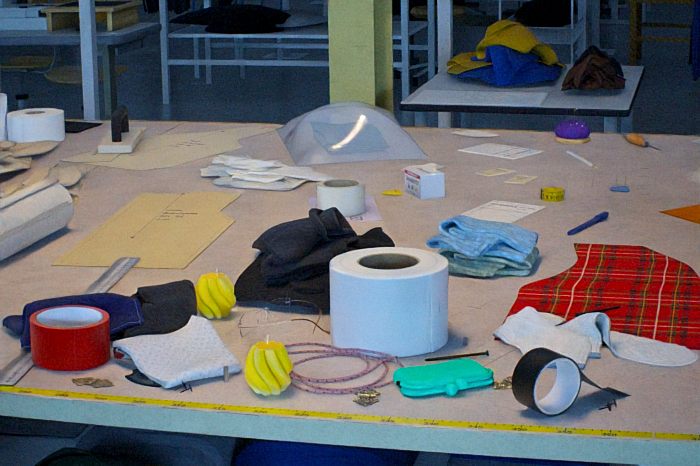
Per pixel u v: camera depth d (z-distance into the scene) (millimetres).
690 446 1622
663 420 1687
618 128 8507
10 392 1817
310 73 10819
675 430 1656
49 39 6614
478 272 2270
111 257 2427
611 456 1646
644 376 1833
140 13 15346
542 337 1968
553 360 1694
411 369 1826
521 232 2338
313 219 2259
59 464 2299
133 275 2327
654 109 9121
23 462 3145
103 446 2950
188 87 10292
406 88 9240
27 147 3292
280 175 2960
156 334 1993
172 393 1811
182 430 1766
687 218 2608
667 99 9486
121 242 2521
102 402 1784
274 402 1777
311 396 1794
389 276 1906
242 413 1743
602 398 1764
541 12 10416
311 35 9337
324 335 2022
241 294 2184
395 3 10811
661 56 11493
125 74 10994
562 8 10458
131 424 1781
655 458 1634
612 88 4688
